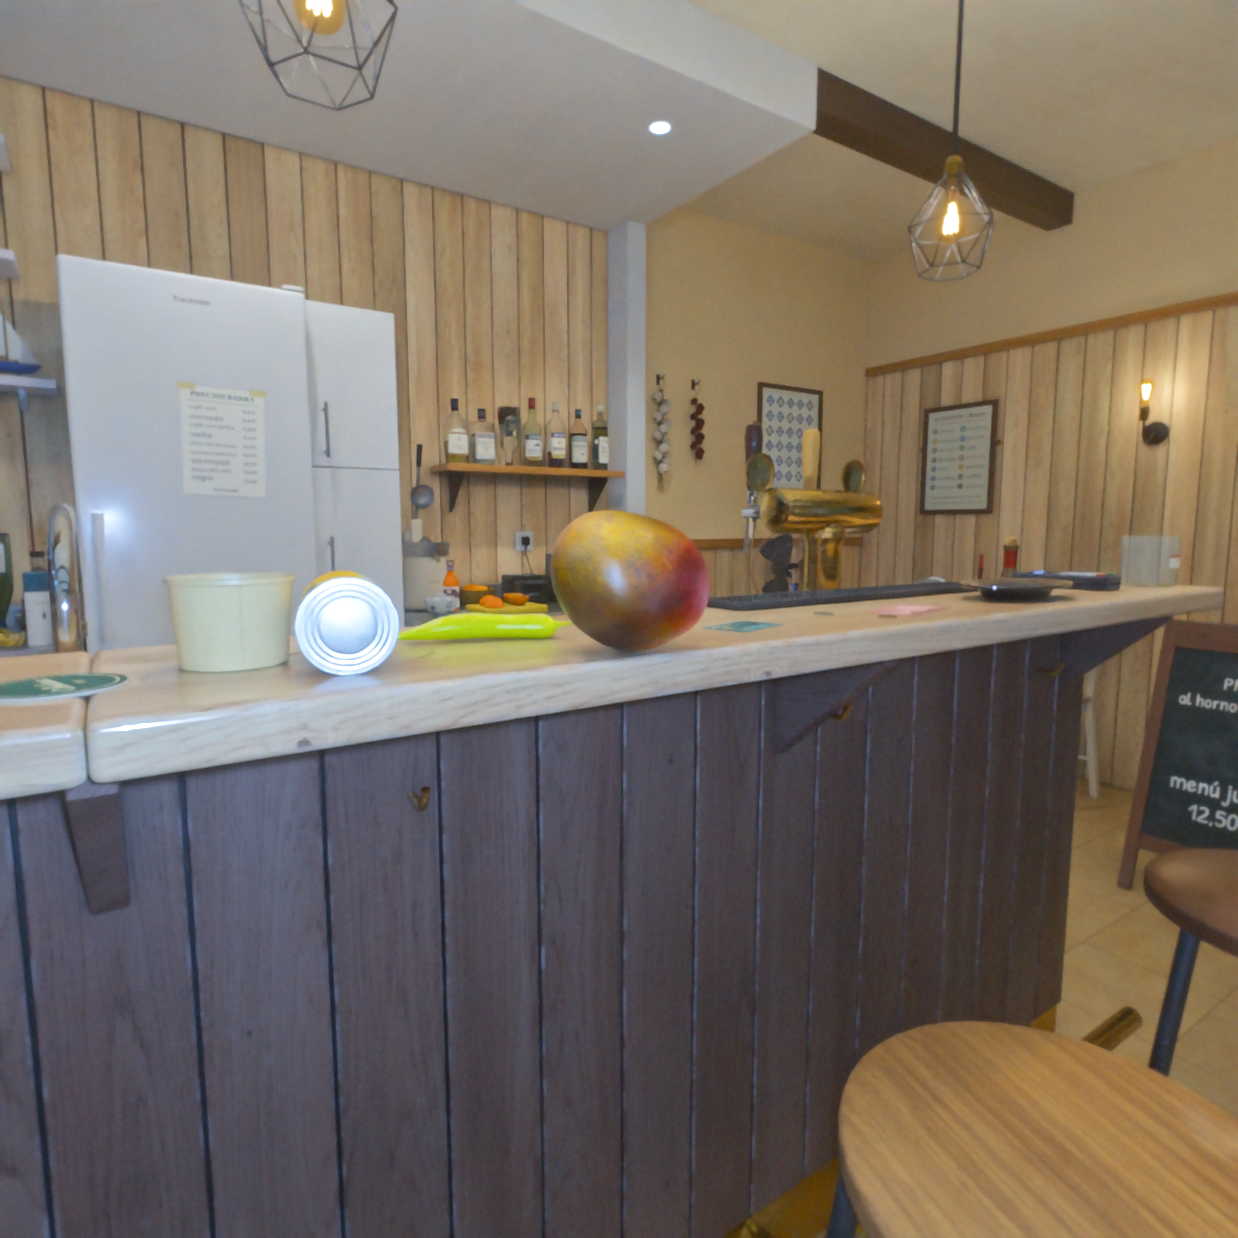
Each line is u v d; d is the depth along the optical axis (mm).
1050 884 1634
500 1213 921
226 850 710
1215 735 2426
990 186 3147
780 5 2252
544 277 3297
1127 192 3338
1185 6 2257
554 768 904
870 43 2429
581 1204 990
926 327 4183
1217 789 2397
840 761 1200
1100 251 3442
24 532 2384
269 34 2066
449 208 3036
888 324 4381
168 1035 698
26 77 2263
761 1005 1150
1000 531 3911
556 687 623
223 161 2590
